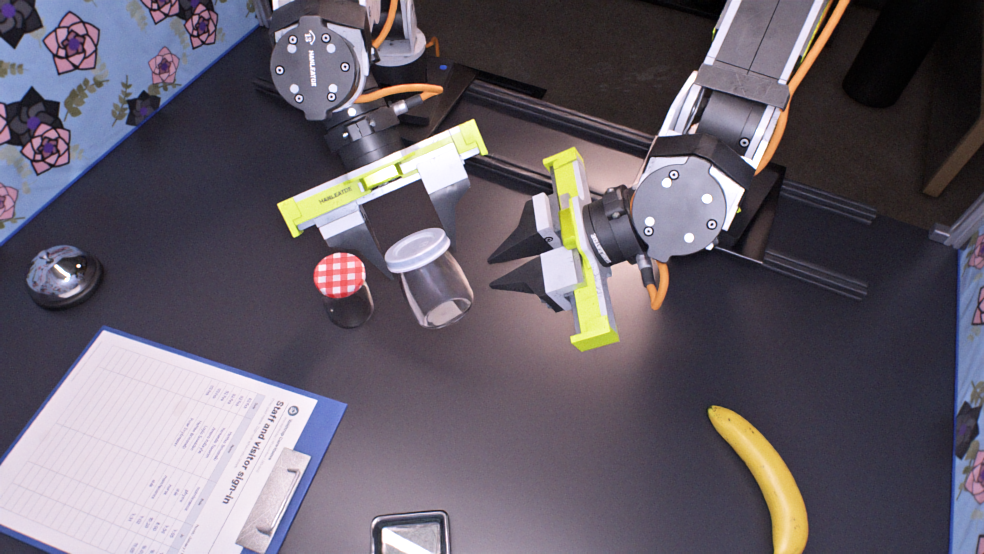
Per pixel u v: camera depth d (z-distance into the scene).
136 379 0.688
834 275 0.770
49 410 0.664
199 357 0.707
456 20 2.514
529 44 2.425
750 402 0.689
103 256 0.794
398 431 0.664
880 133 2.157
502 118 0.960
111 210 0.840
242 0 1.038
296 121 0.950
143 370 0.694
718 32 0.466
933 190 1.953
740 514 0.618
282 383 0.694
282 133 0.933
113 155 0.902
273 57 0.449
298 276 0.780
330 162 0.899
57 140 0.823
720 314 0.757
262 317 0.744
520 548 0.597
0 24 0.705
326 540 0.598
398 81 0.893
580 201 0.522
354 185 0.546
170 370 0.695
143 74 0.912
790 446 0.660
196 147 0.914
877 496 0.629
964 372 0.695
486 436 0.662
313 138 0.928
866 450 0.658
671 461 0.649
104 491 0.615
